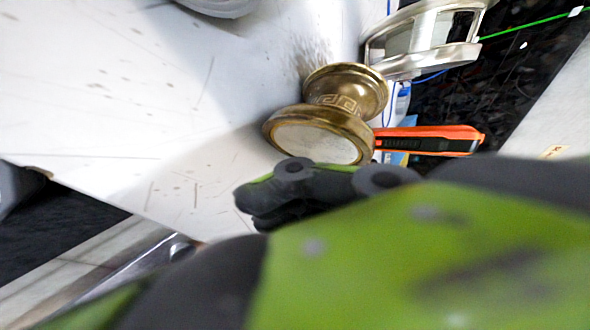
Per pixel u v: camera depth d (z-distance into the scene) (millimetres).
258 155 102
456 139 145
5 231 473
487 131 390
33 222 505
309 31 107
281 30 91
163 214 71
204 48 67
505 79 313
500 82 320
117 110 53
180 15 59
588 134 313
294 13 95
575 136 324
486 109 361
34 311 554
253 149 98
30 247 512
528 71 292
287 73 102
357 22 148
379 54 205
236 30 74
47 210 518
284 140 91
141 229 720
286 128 75
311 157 105
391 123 356
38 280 543
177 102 65
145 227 729
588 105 288
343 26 133
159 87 60
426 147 163
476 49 115
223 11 56
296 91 113
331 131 66
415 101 424
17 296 520
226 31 71
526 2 245
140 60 54
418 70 132
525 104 324
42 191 502
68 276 592
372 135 68
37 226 512
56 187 520
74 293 615
